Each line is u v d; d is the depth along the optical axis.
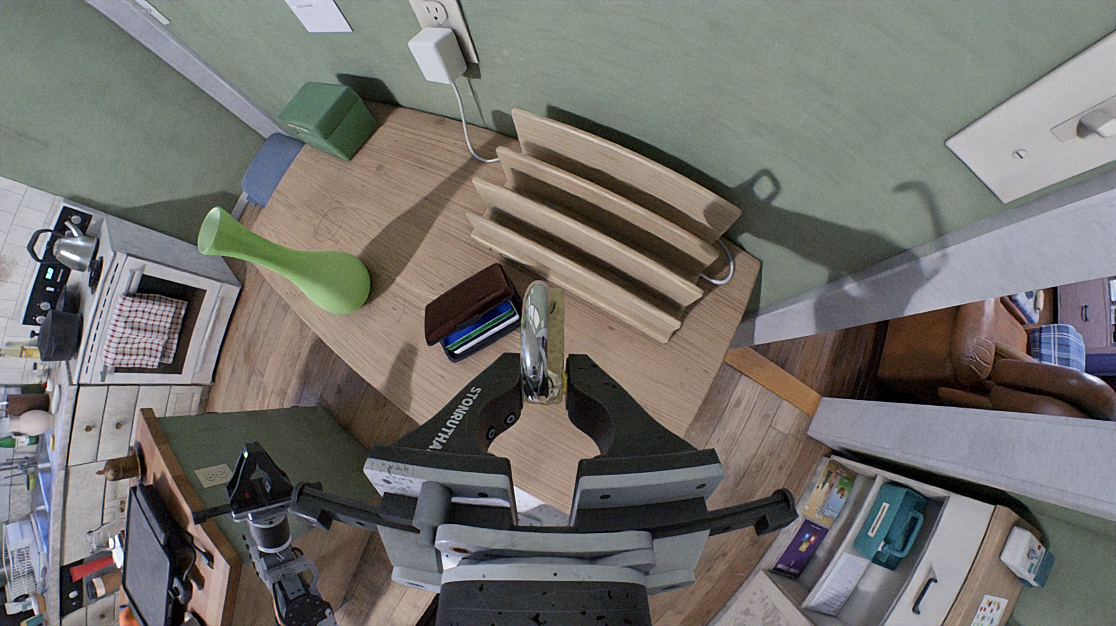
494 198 0.328
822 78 0.124
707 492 0.084
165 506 0.375
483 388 0.125
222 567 0.343
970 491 0.430
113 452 0.728
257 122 1.325
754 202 0.289
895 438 0.624
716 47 0.155
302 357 1.368
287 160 0.836
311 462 0.906
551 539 0.065
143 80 0.606
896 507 0.578
